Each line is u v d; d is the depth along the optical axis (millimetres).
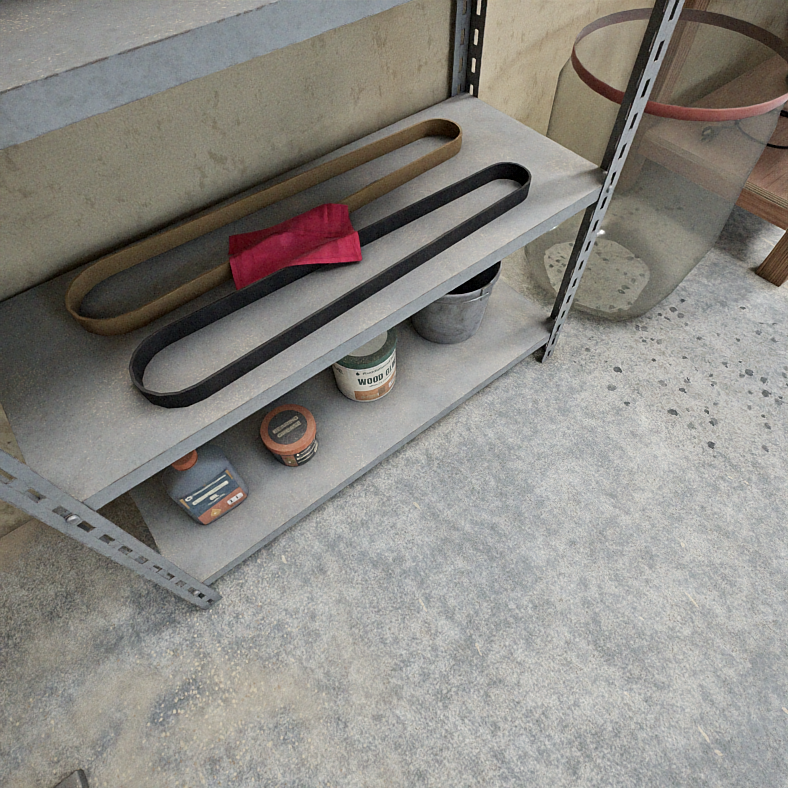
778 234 1556
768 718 884
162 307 733
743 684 912
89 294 772
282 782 855
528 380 1287
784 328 1355
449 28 960
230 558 944
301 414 1012
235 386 670
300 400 1131
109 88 342
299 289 765
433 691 921
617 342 1345
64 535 1101
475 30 970
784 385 1257
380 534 1081
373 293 753
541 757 863
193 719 908
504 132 980
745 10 1596
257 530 972
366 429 1086
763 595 993
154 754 881
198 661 959
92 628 996
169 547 958
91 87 335
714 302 1412
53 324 740
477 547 1060
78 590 1036
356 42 863
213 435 660
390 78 951
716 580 1011
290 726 898
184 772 866
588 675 927
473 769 857
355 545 1070
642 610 985
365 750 875
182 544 961
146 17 361
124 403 661
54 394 672
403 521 1096
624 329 1369
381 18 863
